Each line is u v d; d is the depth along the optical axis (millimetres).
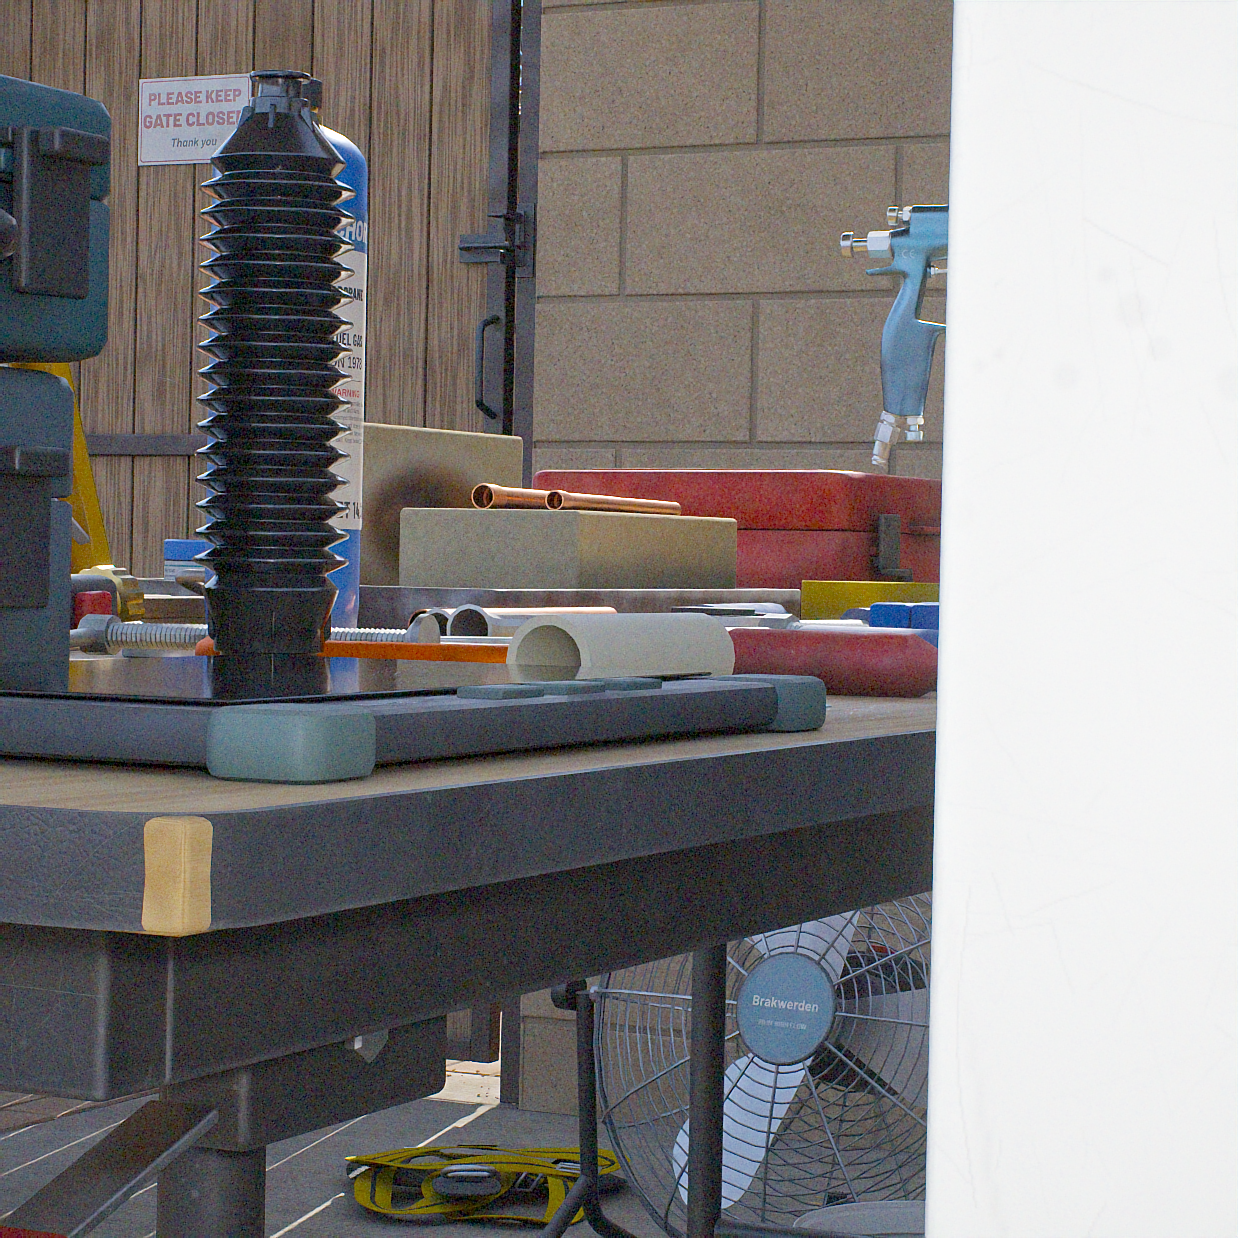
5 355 862
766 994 3019
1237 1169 147
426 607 1589
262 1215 721
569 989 3222
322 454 925
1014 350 152
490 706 633
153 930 493
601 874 764
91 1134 4124
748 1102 3091
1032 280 151
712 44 4250
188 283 4678
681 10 4270
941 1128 154
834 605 1959
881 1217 2651
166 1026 595
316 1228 3581
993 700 152
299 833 514
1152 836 149
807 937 3101
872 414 4152
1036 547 151
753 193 4225
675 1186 3044
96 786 551
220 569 930
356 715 576
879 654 984
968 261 153
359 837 532
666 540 1823
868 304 4154
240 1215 713
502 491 1797
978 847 153
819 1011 2983
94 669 715
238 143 926
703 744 715
